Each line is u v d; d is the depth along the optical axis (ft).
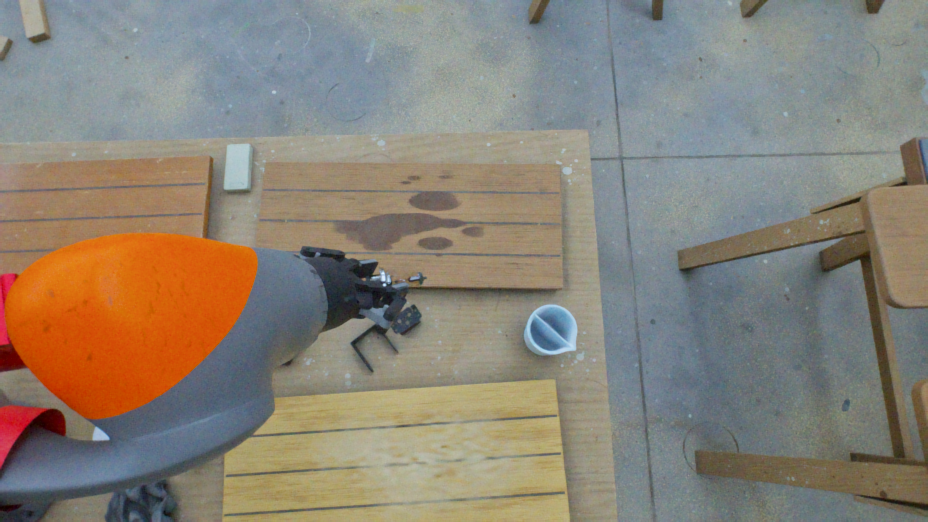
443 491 2.667
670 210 5.655
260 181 3.235
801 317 5.351
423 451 2.716
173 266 0.996
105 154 3.304
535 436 2.720
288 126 6.009
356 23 6.317
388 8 6.357
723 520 4.917
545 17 6.274
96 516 2.795
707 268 5.496
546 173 3.068
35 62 6.295
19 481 0.954
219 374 1.028
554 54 6.150
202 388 1.008
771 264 5.489
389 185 3.074
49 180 3.134
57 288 0.889
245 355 1.075
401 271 2.948
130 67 6.247
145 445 1.001
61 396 0.980
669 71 6.060
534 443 2.712
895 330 5.297
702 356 5.281
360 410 2.772
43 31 6.273
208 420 1.032
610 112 5.953
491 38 6.222
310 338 1.397
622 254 5.554
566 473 2.790
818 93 5.948
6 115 6.132
